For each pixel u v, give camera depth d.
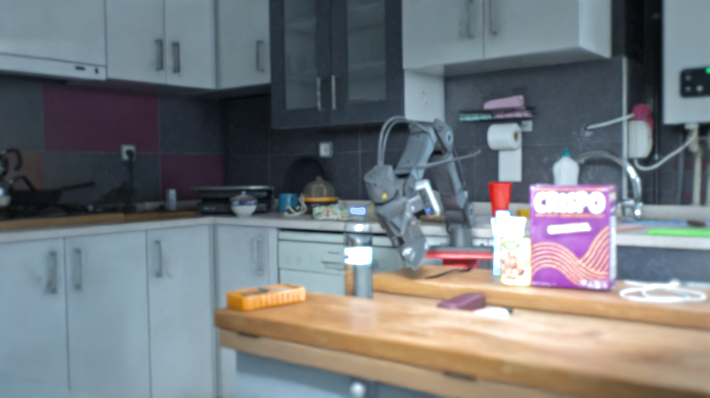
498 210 2.652
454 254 1.898
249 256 2.865
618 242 1.910
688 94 2.322
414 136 1.750
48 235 2.380
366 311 1.202
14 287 2.307
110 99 3.244
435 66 2.622
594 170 2.551
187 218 2.901
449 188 1.902
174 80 3.148
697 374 0.806
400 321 1.117
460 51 2.515
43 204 2.641
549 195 1.395
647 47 2.681
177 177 3.560
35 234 2.343
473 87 2.846
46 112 2.995
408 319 1.131
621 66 2.475
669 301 1.238
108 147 3.239
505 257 1.463
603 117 2.522
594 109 2.541
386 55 2.719
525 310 1.356
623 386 0.796
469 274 1.609
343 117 2.868
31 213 2.490
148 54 3.034
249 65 3.202
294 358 1.121
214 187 3.074
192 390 2.915
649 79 2.681
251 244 2.854
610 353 0.904
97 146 3.193
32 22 2.616
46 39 2.661
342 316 1.163
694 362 0.855
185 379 2.885
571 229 1.381
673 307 1.194
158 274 2.750
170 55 3.129
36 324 2.369
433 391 0.958
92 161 3.174
